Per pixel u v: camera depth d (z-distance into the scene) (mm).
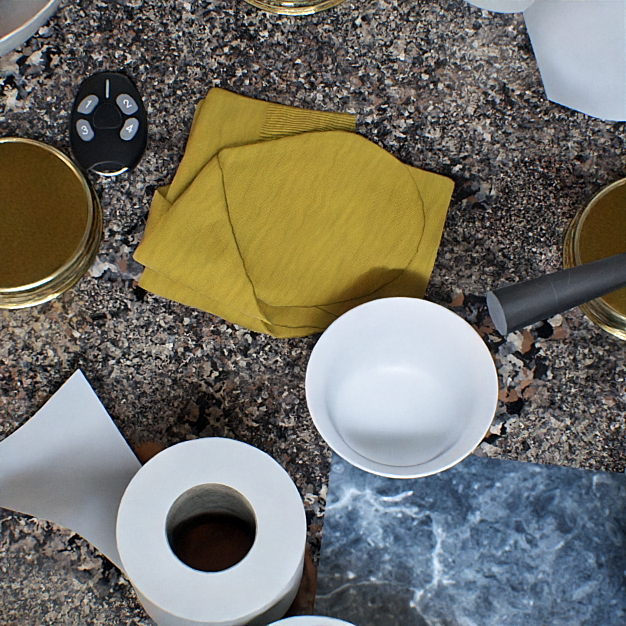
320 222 897
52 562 860
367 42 946
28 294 885
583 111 919
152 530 781
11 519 866
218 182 890
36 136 927
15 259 887
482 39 948
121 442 861
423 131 931
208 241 883
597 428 885
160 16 948
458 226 916
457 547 865
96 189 918
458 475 875
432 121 933
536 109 936
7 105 931
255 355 893
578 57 925
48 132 927
